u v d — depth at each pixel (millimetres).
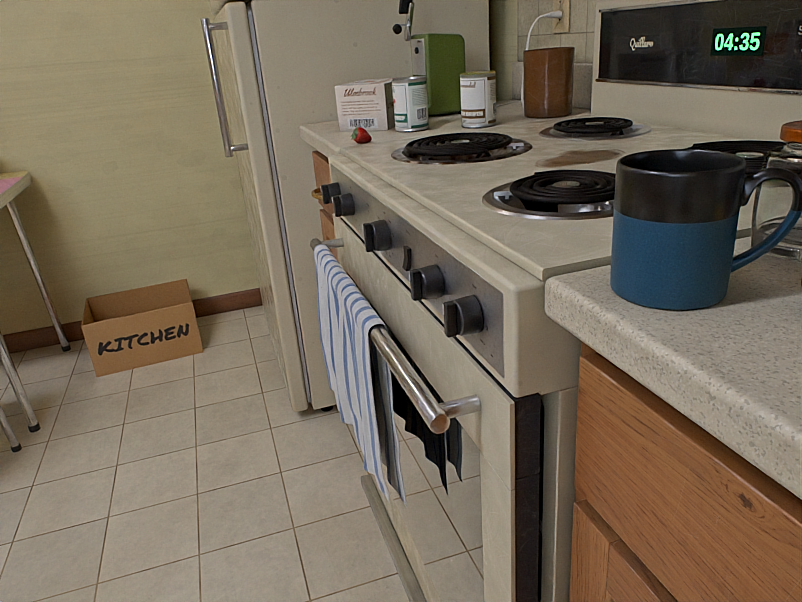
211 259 2735
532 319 531
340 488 1652
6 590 1421
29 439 1991
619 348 427
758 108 923
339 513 1565
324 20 1561
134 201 2556
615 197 446
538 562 690
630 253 436
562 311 491
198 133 2539
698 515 410
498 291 545
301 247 1751
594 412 511
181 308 2376
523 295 520
